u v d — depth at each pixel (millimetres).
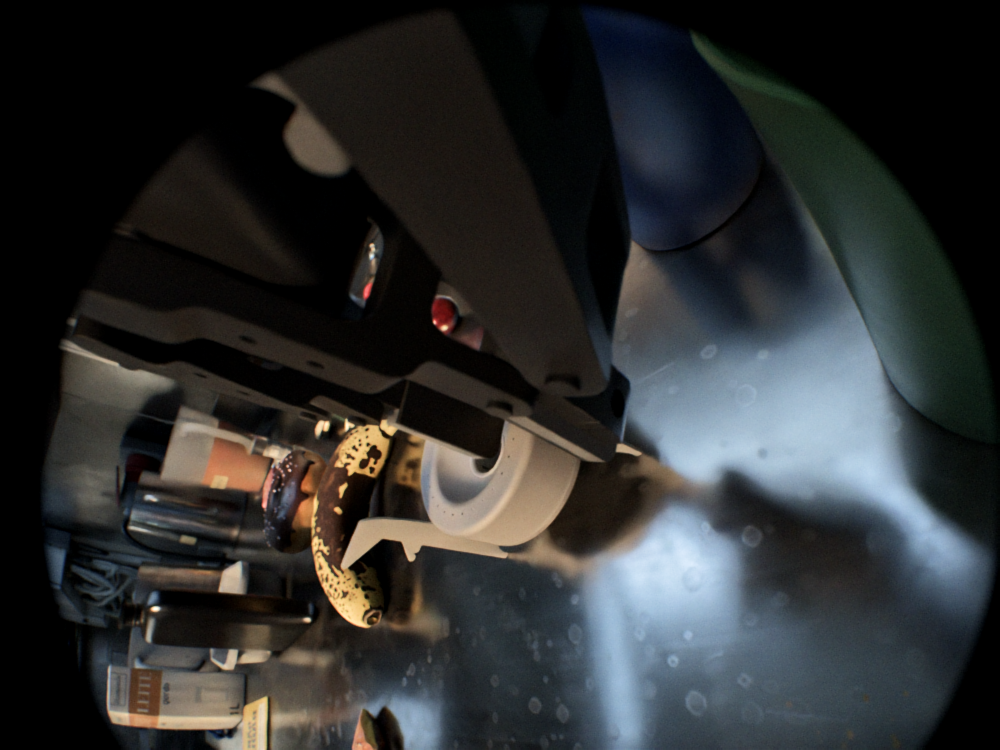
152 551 772
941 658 75
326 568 258
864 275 53
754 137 127
